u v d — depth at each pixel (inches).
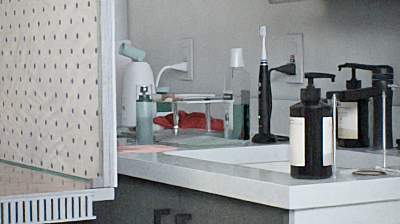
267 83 94.16
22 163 89.32
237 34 111.10
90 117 76.81
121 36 134.03
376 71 84.72
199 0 117.91
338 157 86.95
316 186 63.96
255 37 108.05
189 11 120.00
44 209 70.08
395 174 68.52
